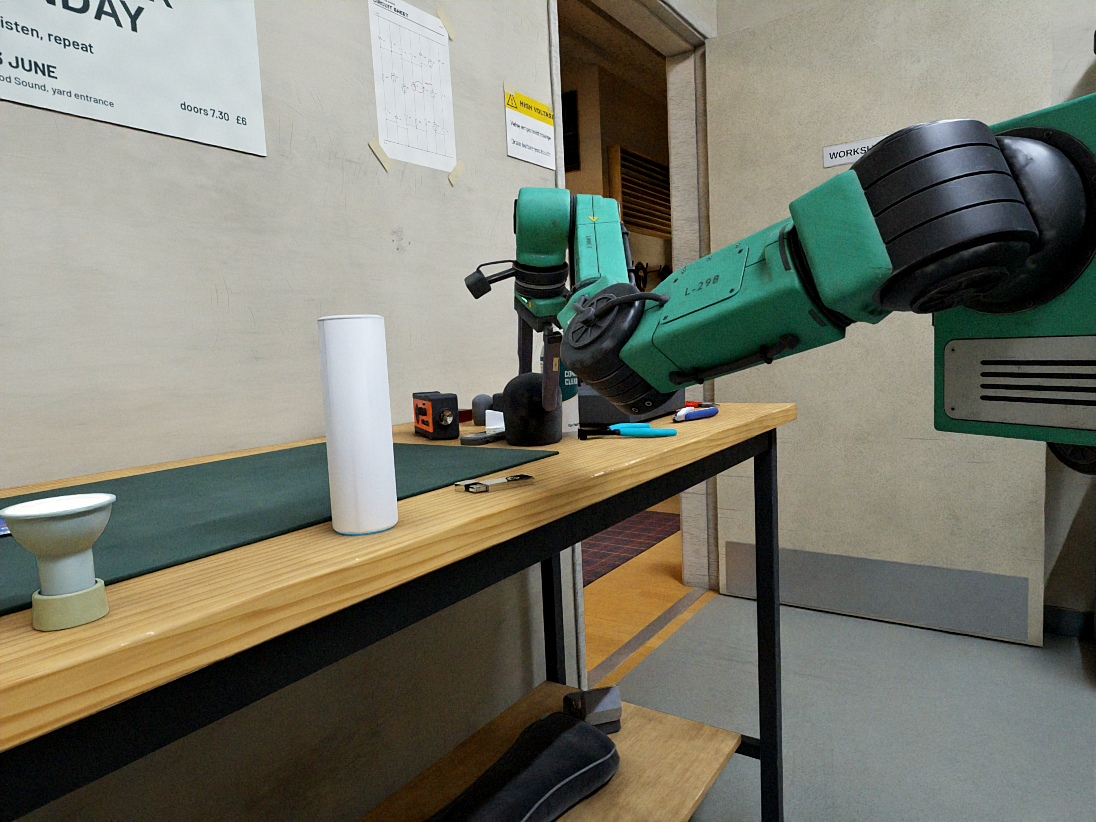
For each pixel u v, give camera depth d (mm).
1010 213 378
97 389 890
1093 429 420
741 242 509
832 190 424
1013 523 2132
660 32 2418
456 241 1448
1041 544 2098
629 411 606
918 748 1656
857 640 2248
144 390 938
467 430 1137
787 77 2368
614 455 816
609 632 2402
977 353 481
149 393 943
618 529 3696
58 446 855
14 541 525
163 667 351
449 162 1425
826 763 1615
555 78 1720
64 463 861
